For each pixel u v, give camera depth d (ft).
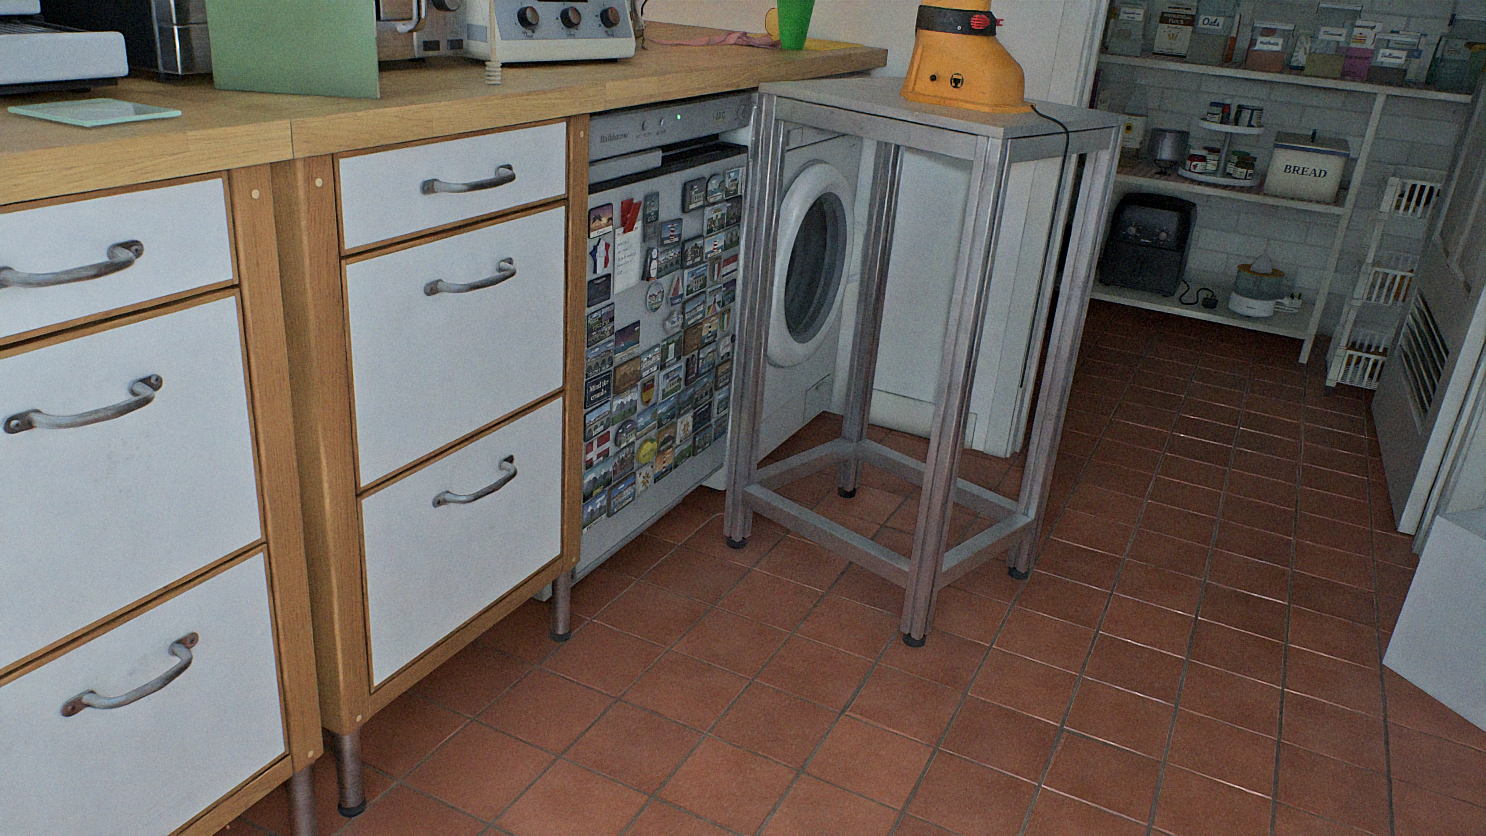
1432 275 9.125
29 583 3.125
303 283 3.776
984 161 5.202
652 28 8.182
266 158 3.437
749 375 6.618
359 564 4.347
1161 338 12.045
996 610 6.688
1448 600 6.072
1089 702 5.914
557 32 5.351
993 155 5.148
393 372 4.268
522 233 4.789
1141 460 8.946
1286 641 6.635
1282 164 11.229
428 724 5.341
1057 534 7.654
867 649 6.206
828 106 5.757
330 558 4.199
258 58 3.886
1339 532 8.024
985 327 8.520
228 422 3.616
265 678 4.050
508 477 4.929
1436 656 6.164
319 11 3.851
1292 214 12.370
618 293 5.779
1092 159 6.016
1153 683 6.120
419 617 4.795
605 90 5.007
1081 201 6.117
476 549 5.056
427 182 4.165
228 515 3.710
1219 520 8.068
